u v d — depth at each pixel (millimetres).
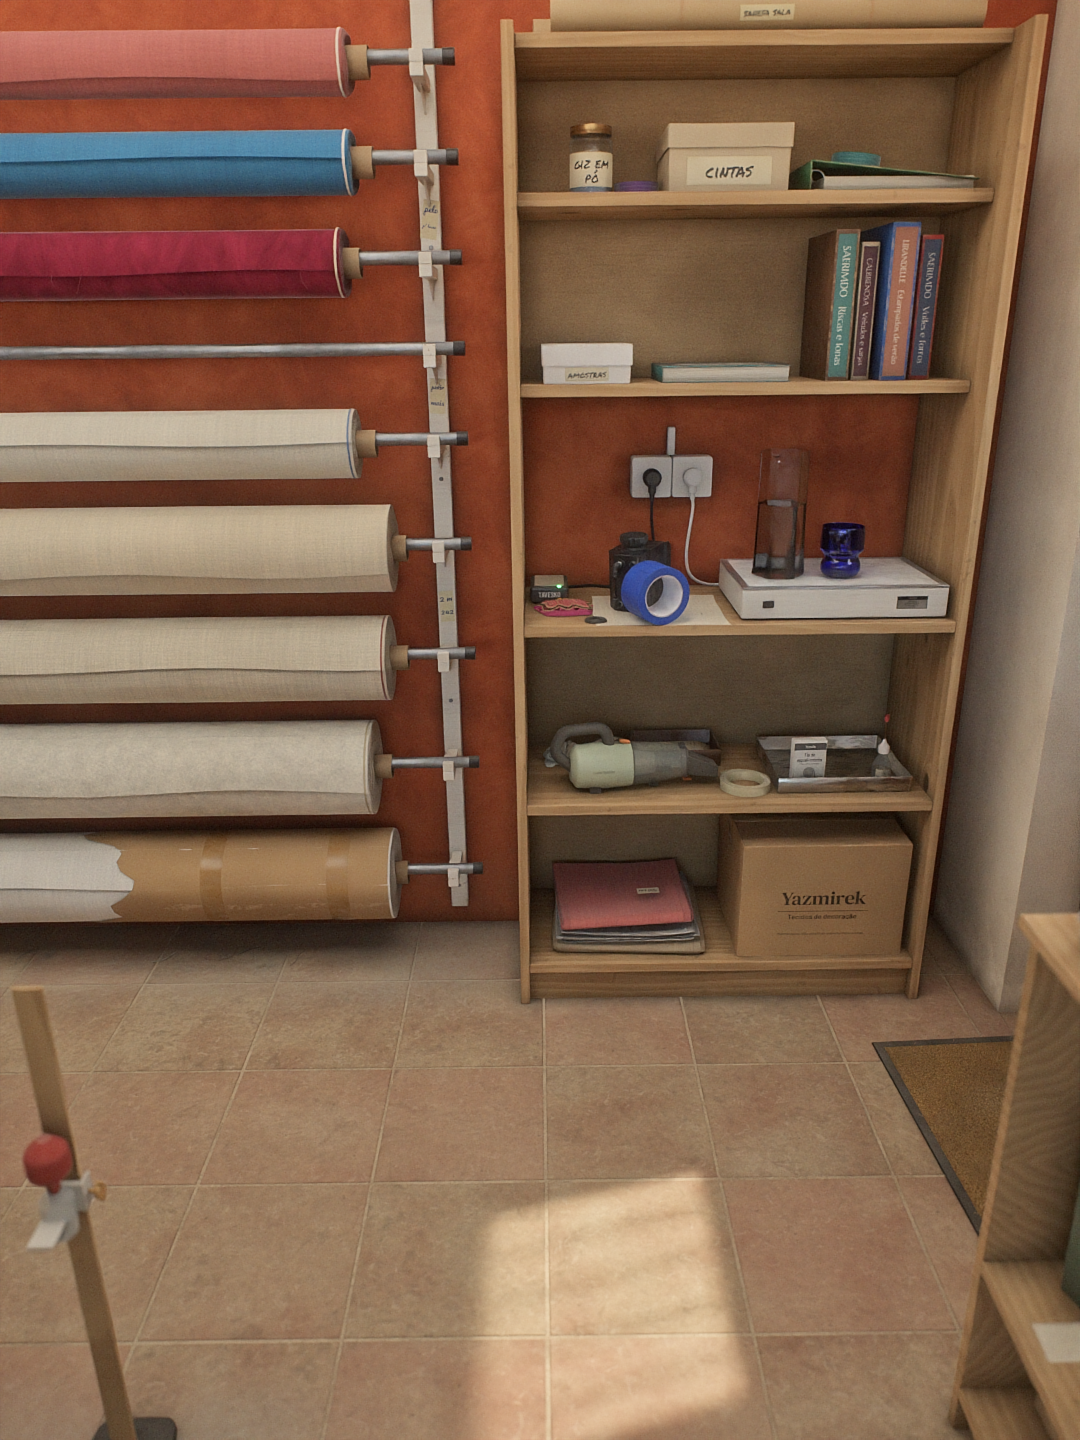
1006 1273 1299
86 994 2378
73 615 2371
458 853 2540
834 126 2032
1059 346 1982
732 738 2474
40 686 2192
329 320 2158
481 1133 1954
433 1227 1751
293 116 2030
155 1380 1500
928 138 2040
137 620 2226
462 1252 1703
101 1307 1291
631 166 2053
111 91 1869
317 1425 1436
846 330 1952
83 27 1976
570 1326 1575
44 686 2192
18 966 2486
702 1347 1540
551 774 2314
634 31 1787
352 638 2180
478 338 2173
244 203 2082
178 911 2367
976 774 2384
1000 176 1817
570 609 2100
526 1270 1669
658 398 2217
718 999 2336
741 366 1961
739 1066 2124
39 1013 1141
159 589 2153
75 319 2154
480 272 2129
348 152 1884
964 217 1971
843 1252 1695
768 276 2124
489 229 2101
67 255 1929
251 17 1972
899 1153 1897
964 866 2458
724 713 2452
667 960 2305
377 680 2191
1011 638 2198
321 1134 1956
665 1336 1559
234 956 2517
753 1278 1651
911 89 2011
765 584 2055
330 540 2093
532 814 2168
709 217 2058
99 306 2146
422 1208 1789
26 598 2356
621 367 1968
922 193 1841
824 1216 1764
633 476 2231
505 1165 1879
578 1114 1999
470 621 2382
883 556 2338
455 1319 1588
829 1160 1882
